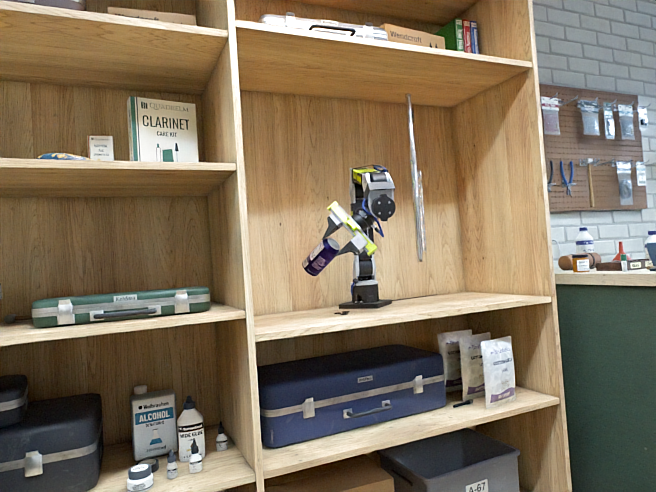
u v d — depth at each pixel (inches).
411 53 55.54
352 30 51.66
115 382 55.55
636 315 60.69
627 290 61.61
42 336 38.61
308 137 67.10
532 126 62.85
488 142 70.32
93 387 54.61
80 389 54.08
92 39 44.78
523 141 64.35
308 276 65.95
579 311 68.19
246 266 45.50
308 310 64.41
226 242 51.71
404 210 72.85
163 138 50.40
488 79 65.78
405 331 71.74
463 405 60.64
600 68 94.31
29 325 45.20
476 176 72.99
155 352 57.48
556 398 60.93
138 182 48.54
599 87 93.81
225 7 46.77
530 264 64.29
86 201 55.38
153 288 57.79
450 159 76.91
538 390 64.10
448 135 77.02
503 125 67.48
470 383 62.35
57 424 42.70
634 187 94.34
